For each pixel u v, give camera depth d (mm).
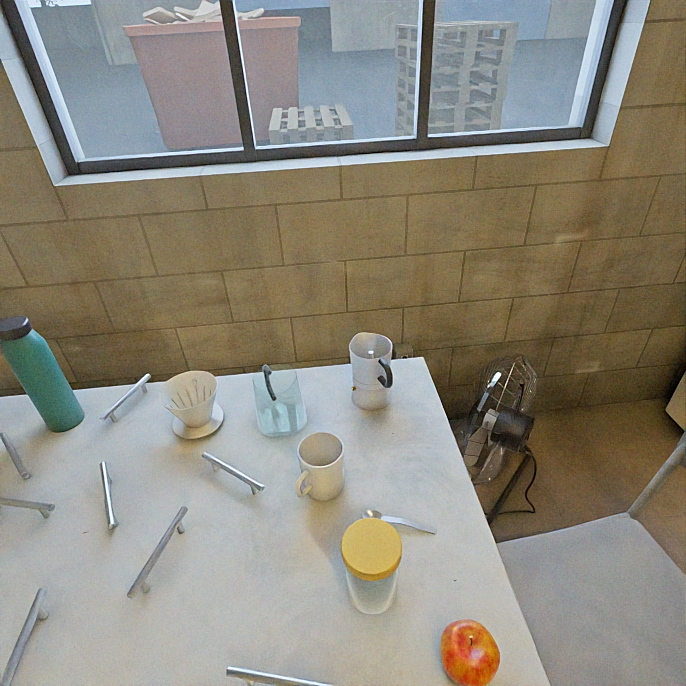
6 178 1237
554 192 1412
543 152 1336
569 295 1648
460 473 847
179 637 643
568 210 1452
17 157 1210
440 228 1446
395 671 599
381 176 1332
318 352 1690
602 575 969
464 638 573
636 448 1807
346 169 1310
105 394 1071
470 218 1436
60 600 692
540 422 1940
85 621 666
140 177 1289
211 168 1333
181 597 688
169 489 847
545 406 1984
